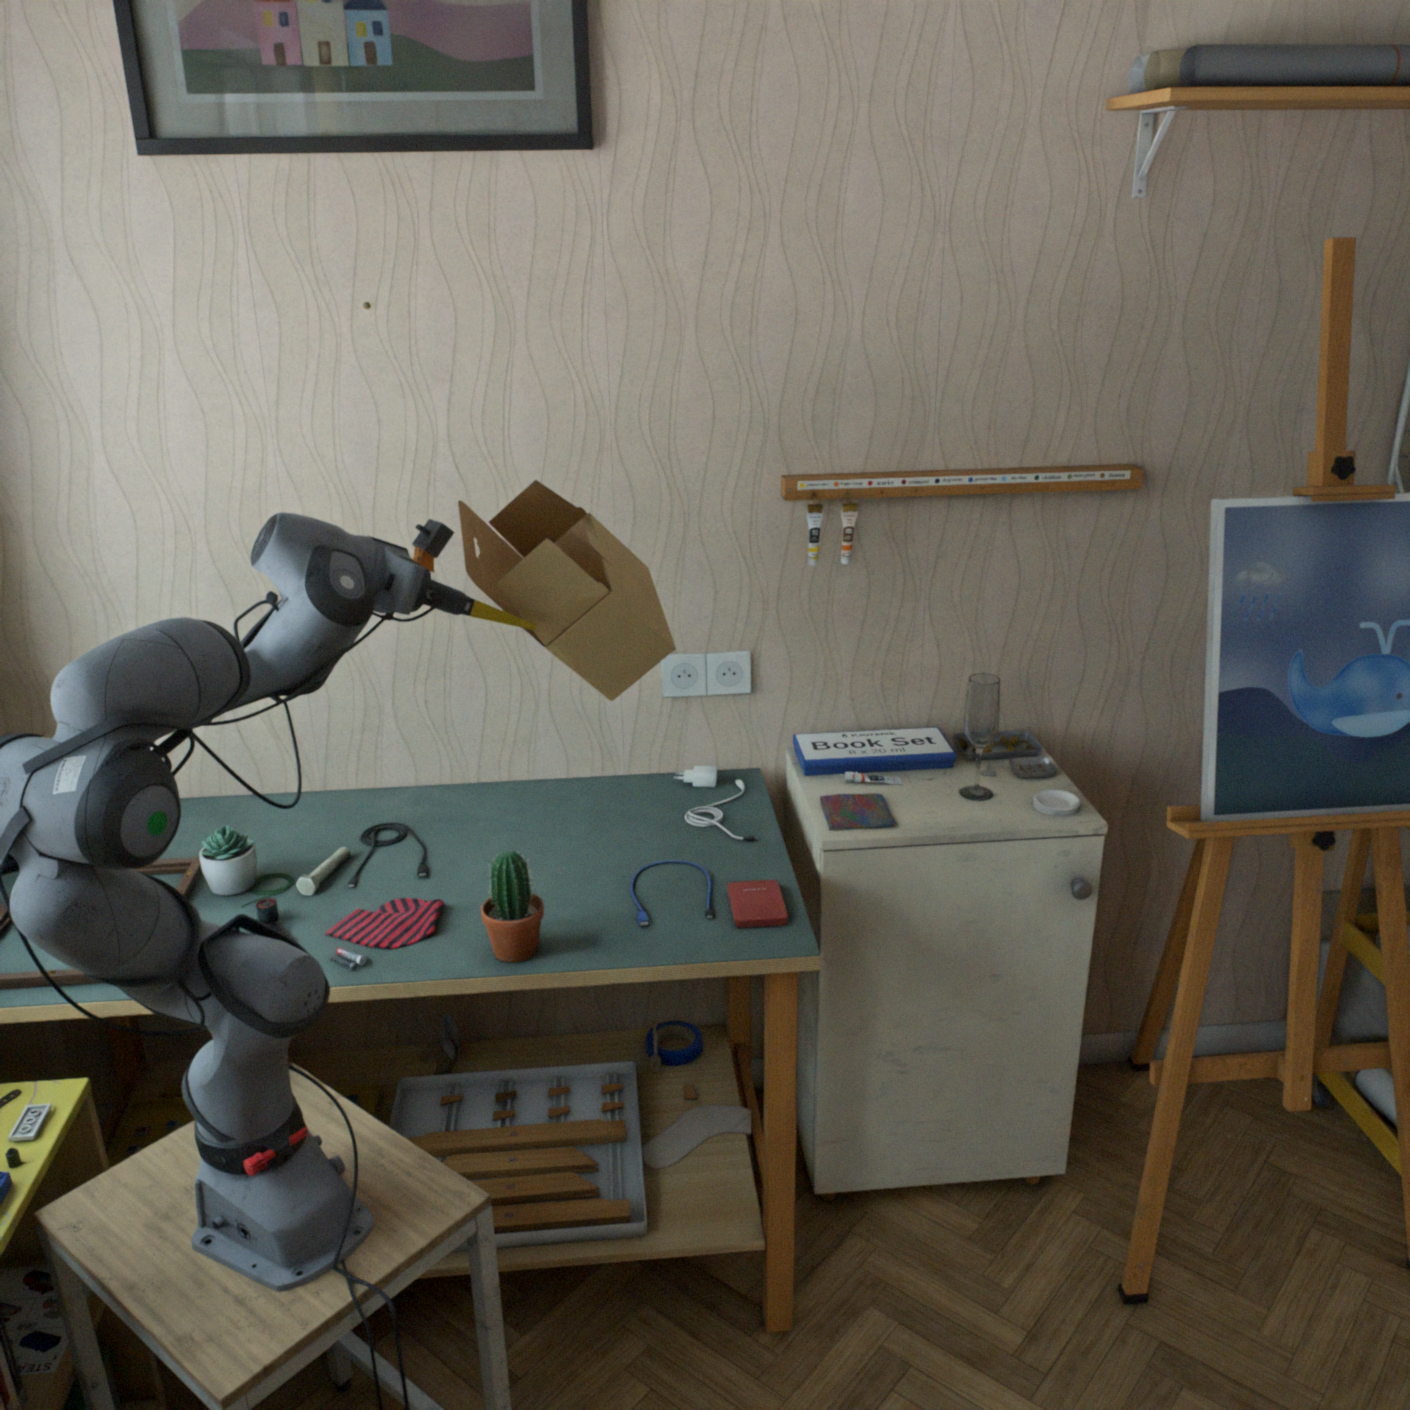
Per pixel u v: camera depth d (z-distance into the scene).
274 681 1.505
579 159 2.031
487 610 1.681
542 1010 2.616
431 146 1.984
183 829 2.227
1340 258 1.892
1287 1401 2.003
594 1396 2.030
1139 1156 2.517
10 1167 1.604
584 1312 2.183
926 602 2.367
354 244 2.046
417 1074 2.471
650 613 1.829
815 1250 2.305
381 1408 1.468
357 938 1.887
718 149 2.045
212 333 2.074
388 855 2.130
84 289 2.032
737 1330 2.145
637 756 2.426
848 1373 2.063
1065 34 2.031
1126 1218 2.366
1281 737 1.976
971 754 2.344
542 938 1.886
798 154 2.059
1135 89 2.042
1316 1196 2.410
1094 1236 2.326
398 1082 2.403
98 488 2.148
